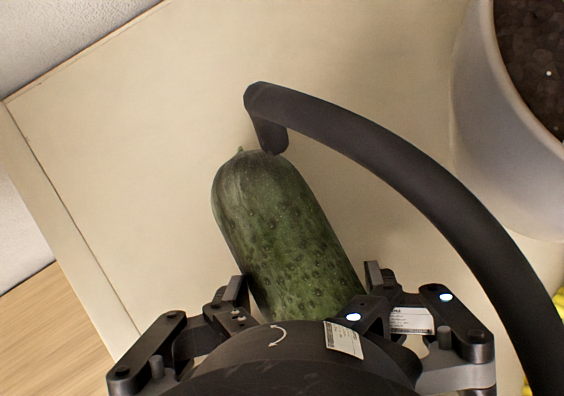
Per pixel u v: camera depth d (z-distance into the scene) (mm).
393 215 337
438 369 199
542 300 74
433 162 84
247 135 352
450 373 199
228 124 355
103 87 364
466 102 245
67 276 339
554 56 224
